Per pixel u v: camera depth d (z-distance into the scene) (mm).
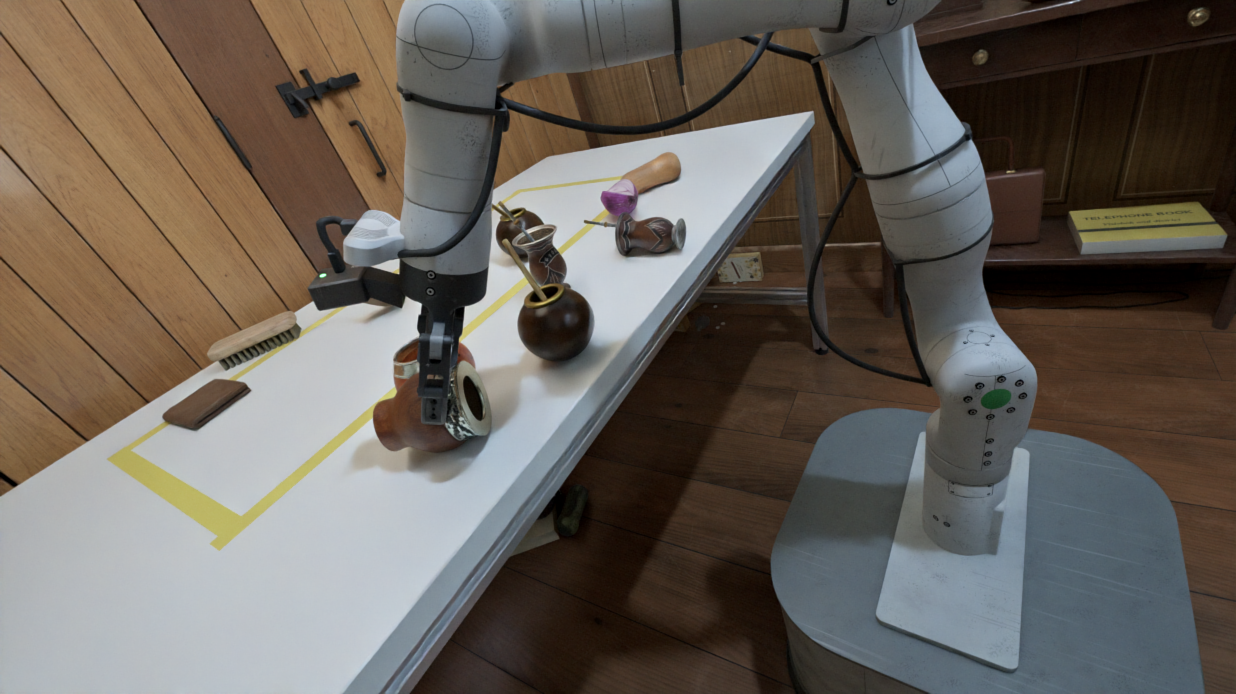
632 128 406
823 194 1818
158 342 991
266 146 1123
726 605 1038
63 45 858
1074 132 1392
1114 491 710
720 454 1370
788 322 1771
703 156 1172
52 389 875
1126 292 1428
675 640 1010
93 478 721
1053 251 1349
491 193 426
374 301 899
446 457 531
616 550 1218
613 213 968
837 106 1630
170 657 417
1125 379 1201
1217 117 1245
